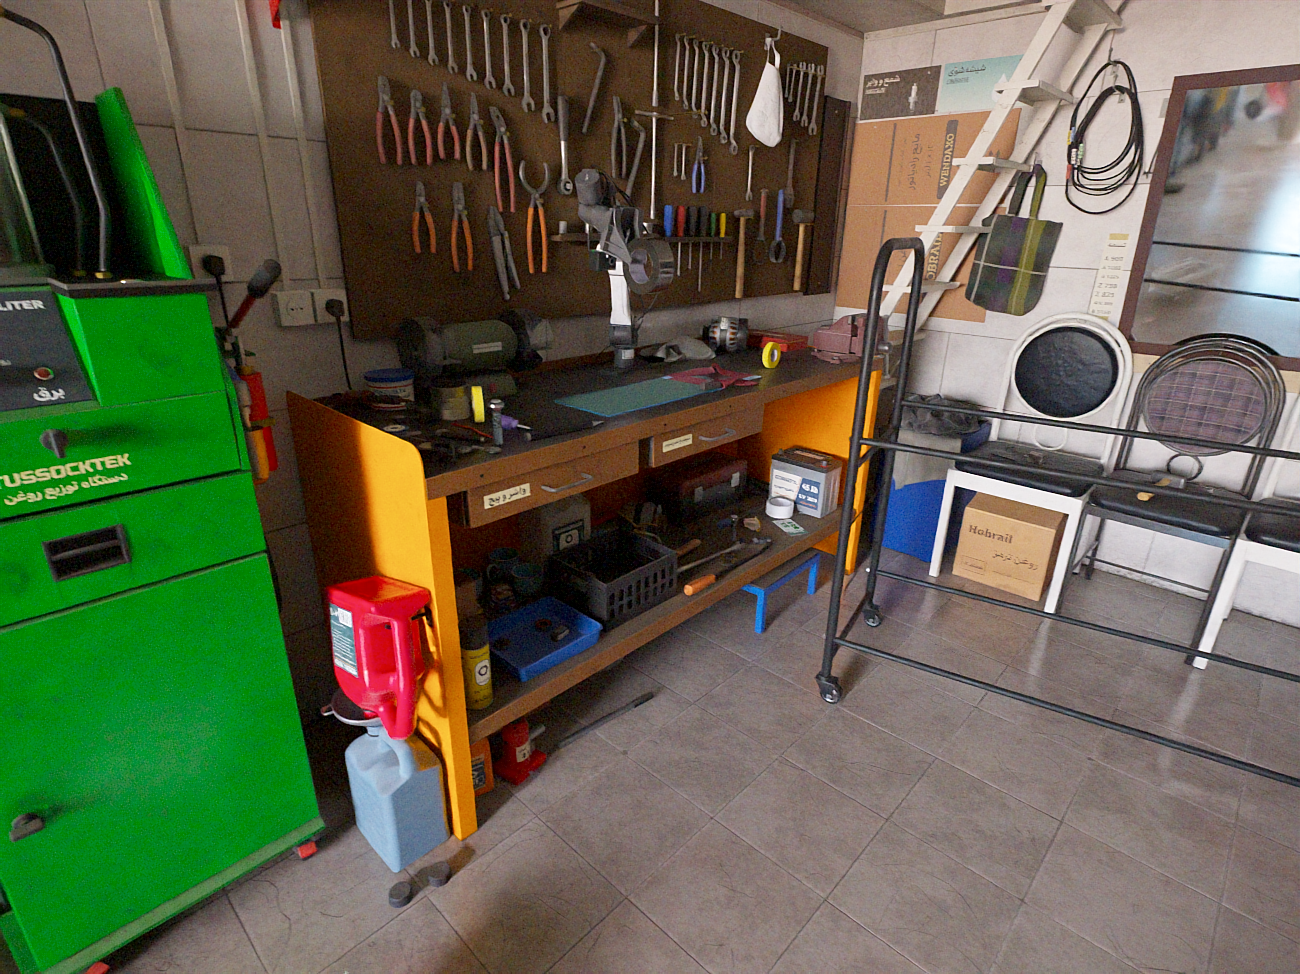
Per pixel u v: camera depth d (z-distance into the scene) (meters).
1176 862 1.514
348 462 1.439
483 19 1.682
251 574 1.221
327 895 1.406
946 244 2.899
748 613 2.452
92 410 0.996
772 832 1.571
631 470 1.643
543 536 2.022
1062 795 1.688
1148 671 2.170
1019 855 1.524
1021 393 2.709
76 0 1.193
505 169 1.829
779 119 2.488
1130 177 2.432
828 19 2.718
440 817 1.494
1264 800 1.684
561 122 1.888
